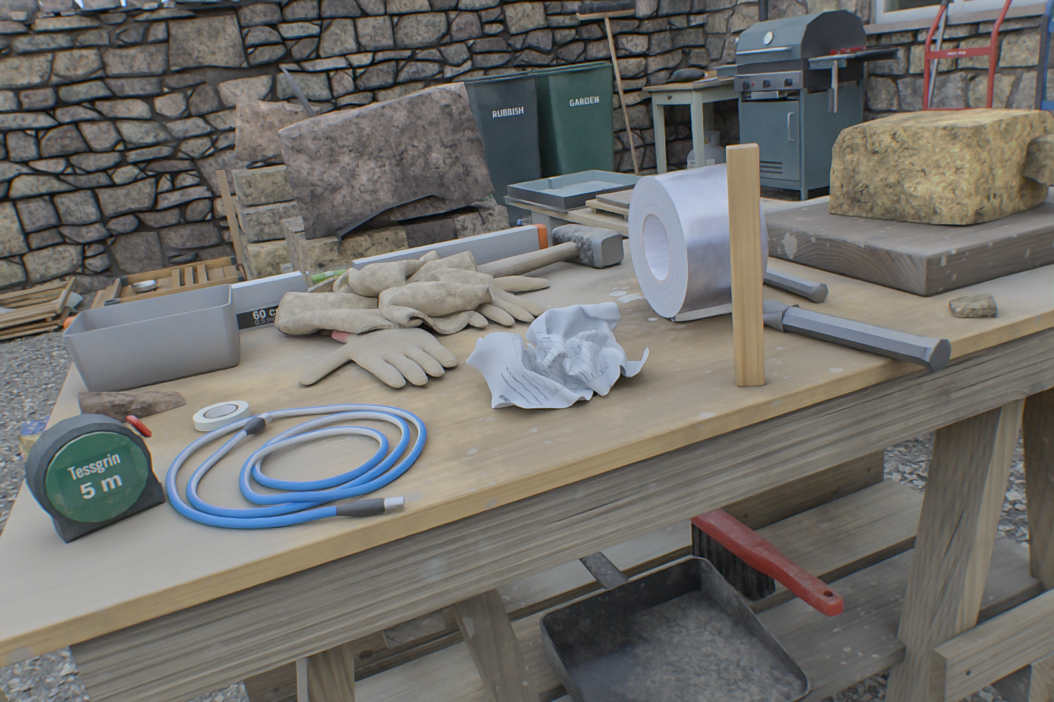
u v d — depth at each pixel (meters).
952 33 4.382
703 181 0.773
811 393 0.635
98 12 4.734
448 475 0.562
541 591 1.156
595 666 0.996
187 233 5.268
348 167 1.500
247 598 0.503
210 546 0.510
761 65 4.994
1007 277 0.826
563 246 1.074
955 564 0.900
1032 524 1.023
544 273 1.079
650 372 0.698
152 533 0.535
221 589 0.485
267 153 3.358
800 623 1.029
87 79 4.819
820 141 4.866
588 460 0.567
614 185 3.712
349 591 0.530
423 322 0.876
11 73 4.655
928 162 0.873
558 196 3.296
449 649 1.062
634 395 0.655
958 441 0.886
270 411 0.719
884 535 1.184
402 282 0.925
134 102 4.927
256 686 0.999
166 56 4.963
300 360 0.849
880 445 0.697
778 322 0.749
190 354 0.830
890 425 0.695
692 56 6.350
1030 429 0.963
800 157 4.877
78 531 0.536
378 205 1.524
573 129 5.455
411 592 0.549
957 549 0.896
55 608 0.465
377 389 0.739
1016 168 0.874
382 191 1.521
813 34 4.641
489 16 5.656
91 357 0.798
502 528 0.565
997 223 0.860
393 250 1.540
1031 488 0.999
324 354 0.858
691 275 0.757
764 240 0.766
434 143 1.520
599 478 0.587
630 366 0.707
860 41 4.784
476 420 0.646
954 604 0.904
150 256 5.203
